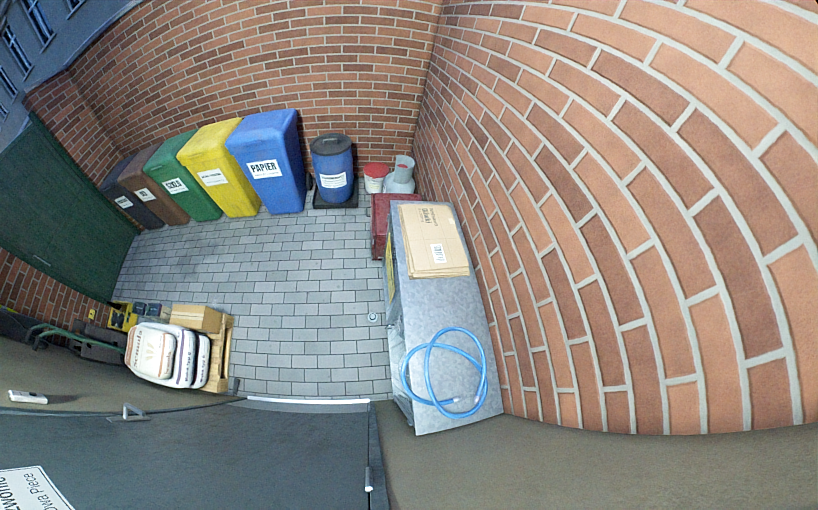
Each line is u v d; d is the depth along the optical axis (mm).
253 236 1716
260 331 1344
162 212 1389
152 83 640
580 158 339
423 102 1450
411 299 800
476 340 731
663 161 149
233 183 1376
